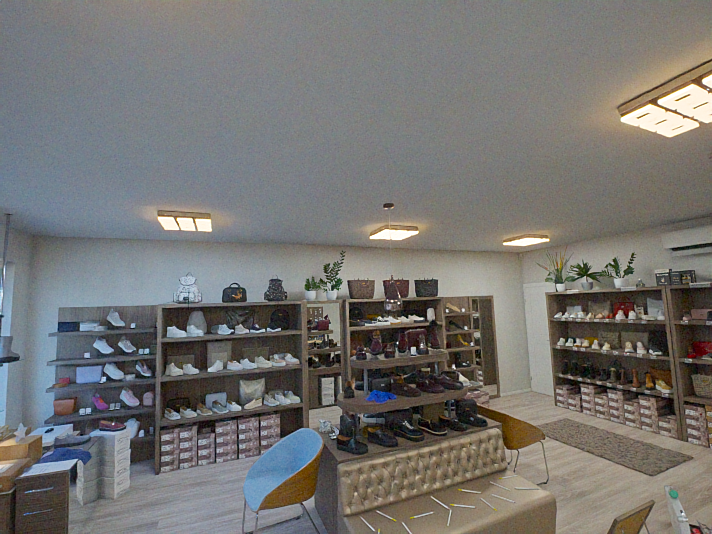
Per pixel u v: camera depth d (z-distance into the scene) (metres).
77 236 3.942
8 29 1.028
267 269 4.795
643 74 1.367
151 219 3.338
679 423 3.921
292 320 4.817
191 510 2.935
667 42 1.188
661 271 4.291
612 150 2.100
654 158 2.238
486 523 2.077
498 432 2.772
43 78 1.263
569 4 1.027
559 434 4.272
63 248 3.910
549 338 5.583
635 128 1.823
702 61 1.288
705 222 4.069
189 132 1.722
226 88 1.386
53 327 3.787
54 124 1.581
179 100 1.451
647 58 1.272
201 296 4.029
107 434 3.181
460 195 2.933
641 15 1.069
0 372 3.318
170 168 2.152
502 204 3.254
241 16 1.039
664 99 1.426
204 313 4.390
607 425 4.513
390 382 2.960
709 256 4.031
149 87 1.355
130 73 1.267
